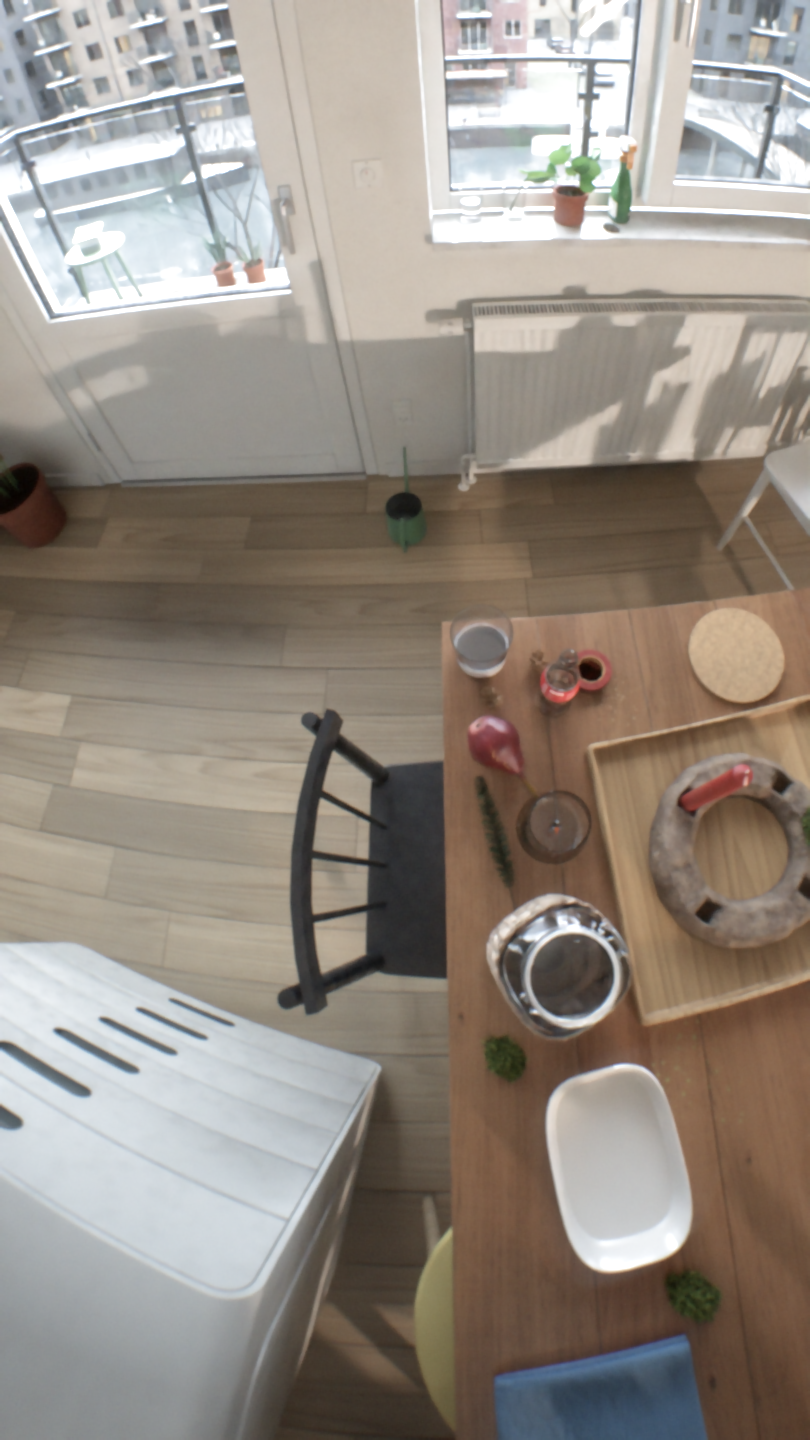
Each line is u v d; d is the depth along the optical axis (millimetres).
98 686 1500
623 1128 381
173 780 1313
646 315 1430
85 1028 609
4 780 1273
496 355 1531
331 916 605
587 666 797
